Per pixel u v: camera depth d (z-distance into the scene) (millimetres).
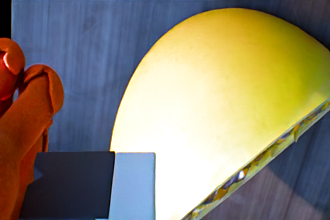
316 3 231
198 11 237
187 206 188
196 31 207
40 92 115
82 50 251
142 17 241
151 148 196
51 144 277
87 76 257
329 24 235
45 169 92
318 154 265
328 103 229
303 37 207
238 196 282
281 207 282
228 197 283
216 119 189
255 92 190
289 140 247
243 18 208
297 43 203
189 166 188
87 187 88
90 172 91
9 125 102
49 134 275
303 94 191
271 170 272
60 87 120
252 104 188
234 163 185
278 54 197
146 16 241
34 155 118
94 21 244
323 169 269
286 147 255
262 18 209
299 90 192
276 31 204
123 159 94
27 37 251
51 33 249
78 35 248
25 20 247
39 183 89
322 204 279
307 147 264
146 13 240
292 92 191
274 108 188
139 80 210
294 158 268
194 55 200
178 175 190
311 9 232
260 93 190
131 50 249
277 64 195
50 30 248
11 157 81
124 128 208
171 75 200
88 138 274
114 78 257
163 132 195
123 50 249
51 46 252
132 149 202
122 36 246
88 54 252
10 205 75
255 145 185
